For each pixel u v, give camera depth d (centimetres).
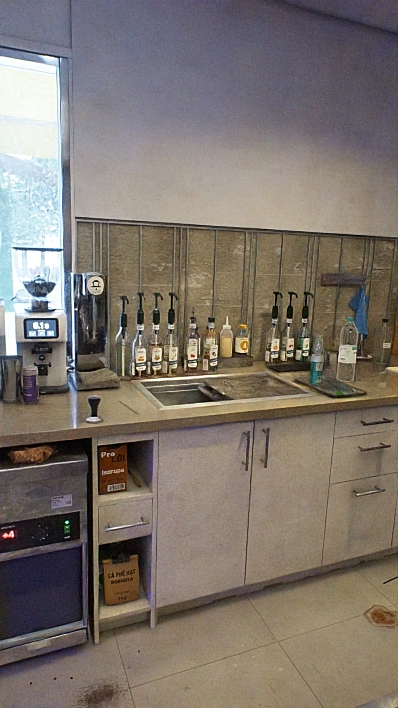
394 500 229.1
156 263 244.4
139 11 217.5
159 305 249.4
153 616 189.4
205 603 204.8
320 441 204.4
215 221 251.3
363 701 162.0
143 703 158.5
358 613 202.7
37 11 203.6
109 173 226.3
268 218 262.7
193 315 233.9
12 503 155.5
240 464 191.0
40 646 168.2
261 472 195.7
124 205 231.9
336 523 217.5
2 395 185.3
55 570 169.1
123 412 178.2
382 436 217.8
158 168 234.6
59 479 160.0
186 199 243.0
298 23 247.3
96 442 166.1
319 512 212.2
